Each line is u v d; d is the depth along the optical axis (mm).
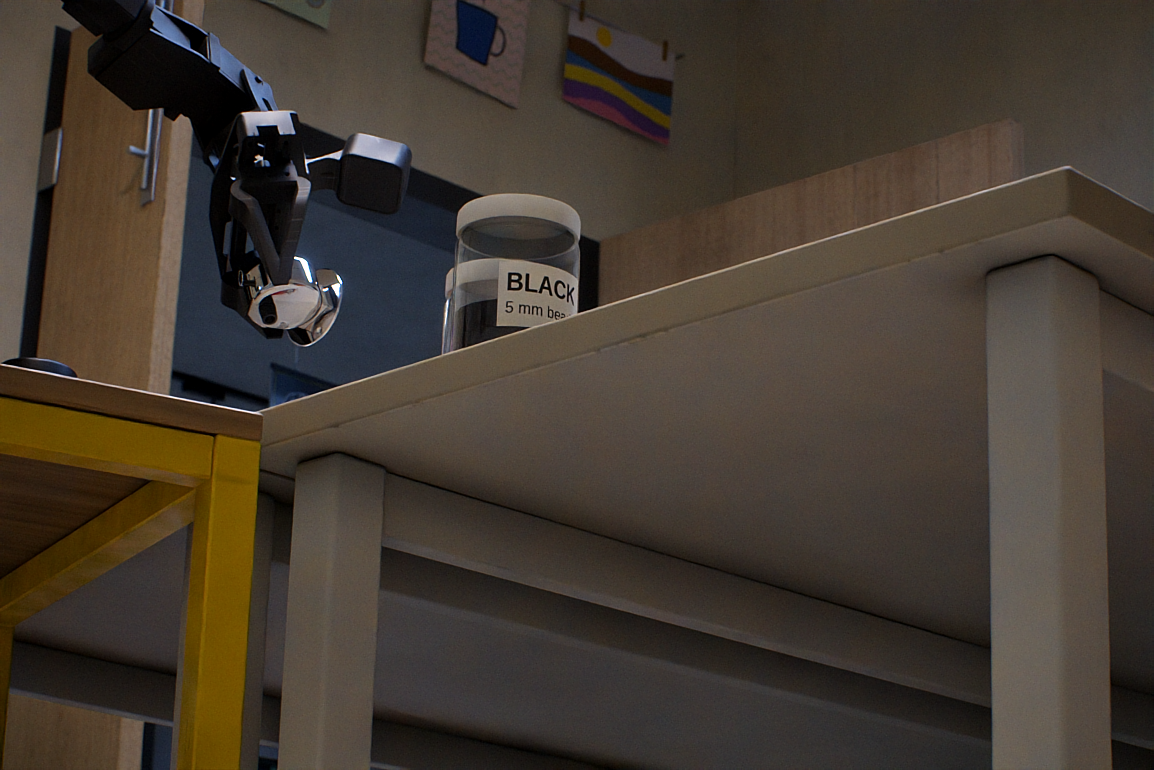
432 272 7714
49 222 4147
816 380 1348
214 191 1741
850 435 1438
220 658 1355
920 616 1850
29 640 2032
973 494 1544
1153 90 4722
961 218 1164
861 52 5280
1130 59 4777
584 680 2099
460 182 4858
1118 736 2061
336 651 1466
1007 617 1129
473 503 1581
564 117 5106
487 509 1589
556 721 2273
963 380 1340
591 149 5145
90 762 3642
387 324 8171
